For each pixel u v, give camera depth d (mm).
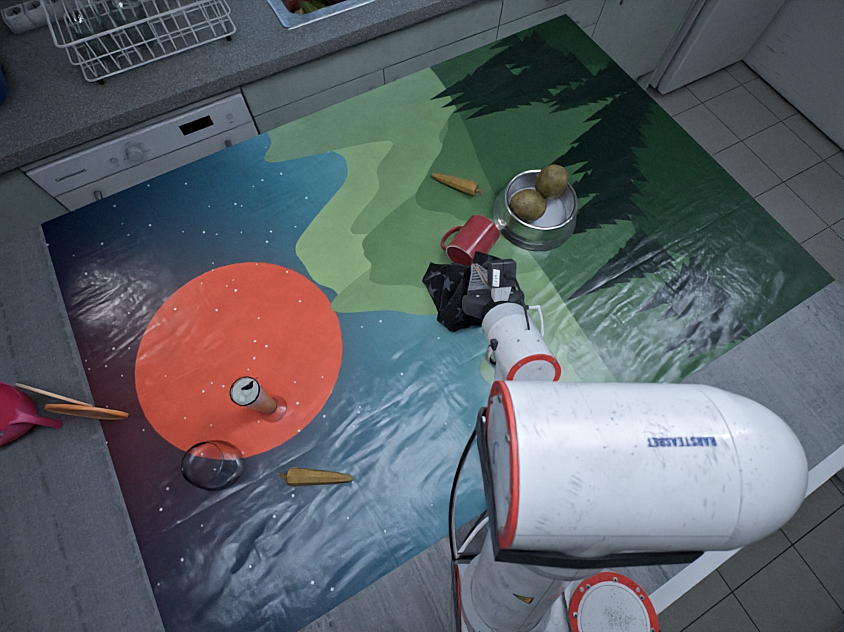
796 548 1595
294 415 881
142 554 785
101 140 1180
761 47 2410
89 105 1130
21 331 937
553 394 303
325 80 1384
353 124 1166
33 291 972
